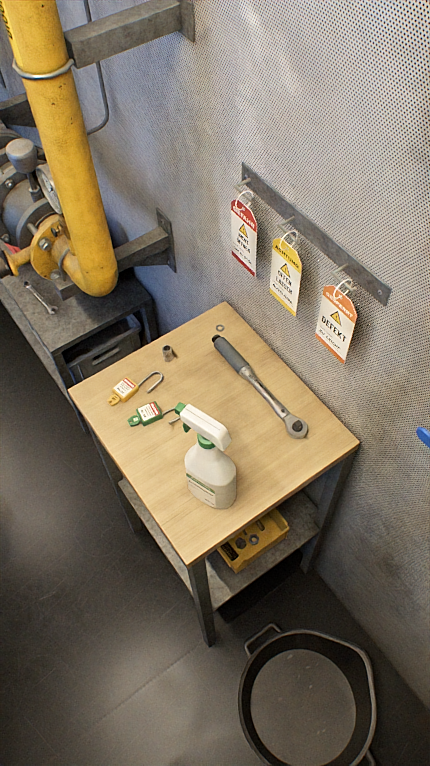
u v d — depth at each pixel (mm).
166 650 1824
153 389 1294
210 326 1383
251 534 1580
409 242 798
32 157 1325
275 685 1759
